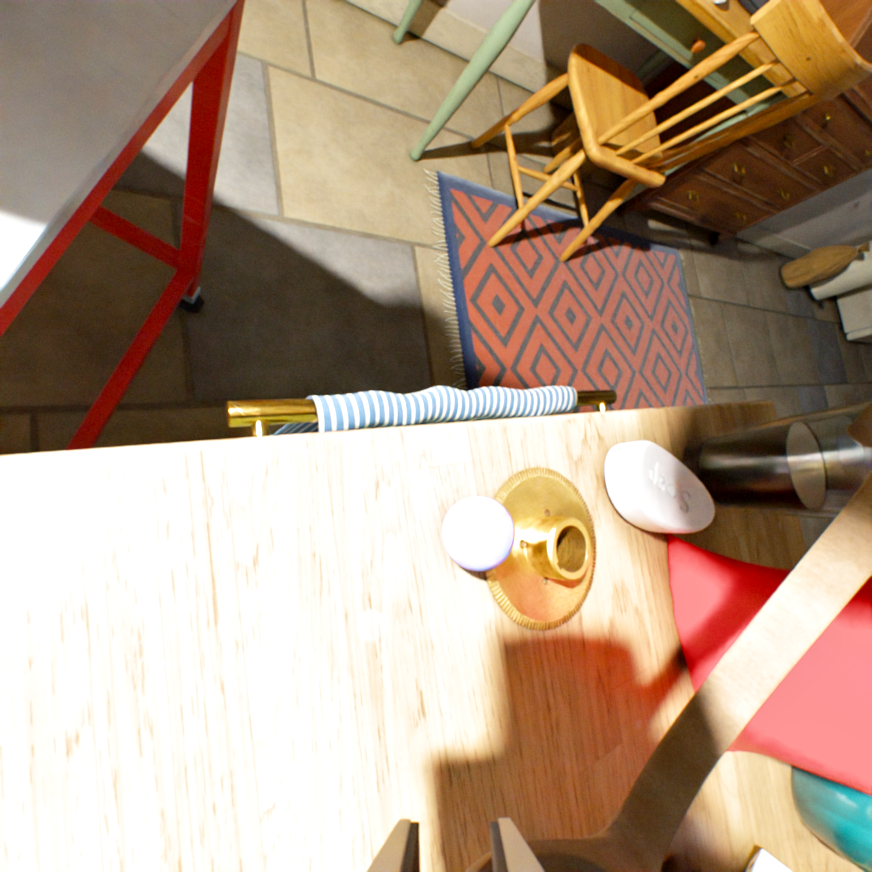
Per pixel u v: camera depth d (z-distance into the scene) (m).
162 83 0.340
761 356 2.673
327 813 0.177
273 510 0.184
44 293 0.883
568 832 0.238
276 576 0.180
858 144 1.789
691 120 1.766
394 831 0.092
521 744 0.231
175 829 0.151
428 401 0.363
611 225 2.020
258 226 1.137
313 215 1.226
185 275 0.836
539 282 1.681
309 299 1.180
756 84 1.330
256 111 1.184
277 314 1.128
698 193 1.983
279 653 0.177
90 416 0.726
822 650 0.230
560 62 1.753
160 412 0.957
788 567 0.425
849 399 3.420
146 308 0.974
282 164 1.201
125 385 0.758
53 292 0.891
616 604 0.287
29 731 0.136
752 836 0.326
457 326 1.439
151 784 0.149
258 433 0.296
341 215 1.274
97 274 0.935
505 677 0.232
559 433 0.284
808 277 2.917
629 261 2.042
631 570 0.300
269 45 1.236
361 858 0.181
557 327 1.696
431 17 1.491
